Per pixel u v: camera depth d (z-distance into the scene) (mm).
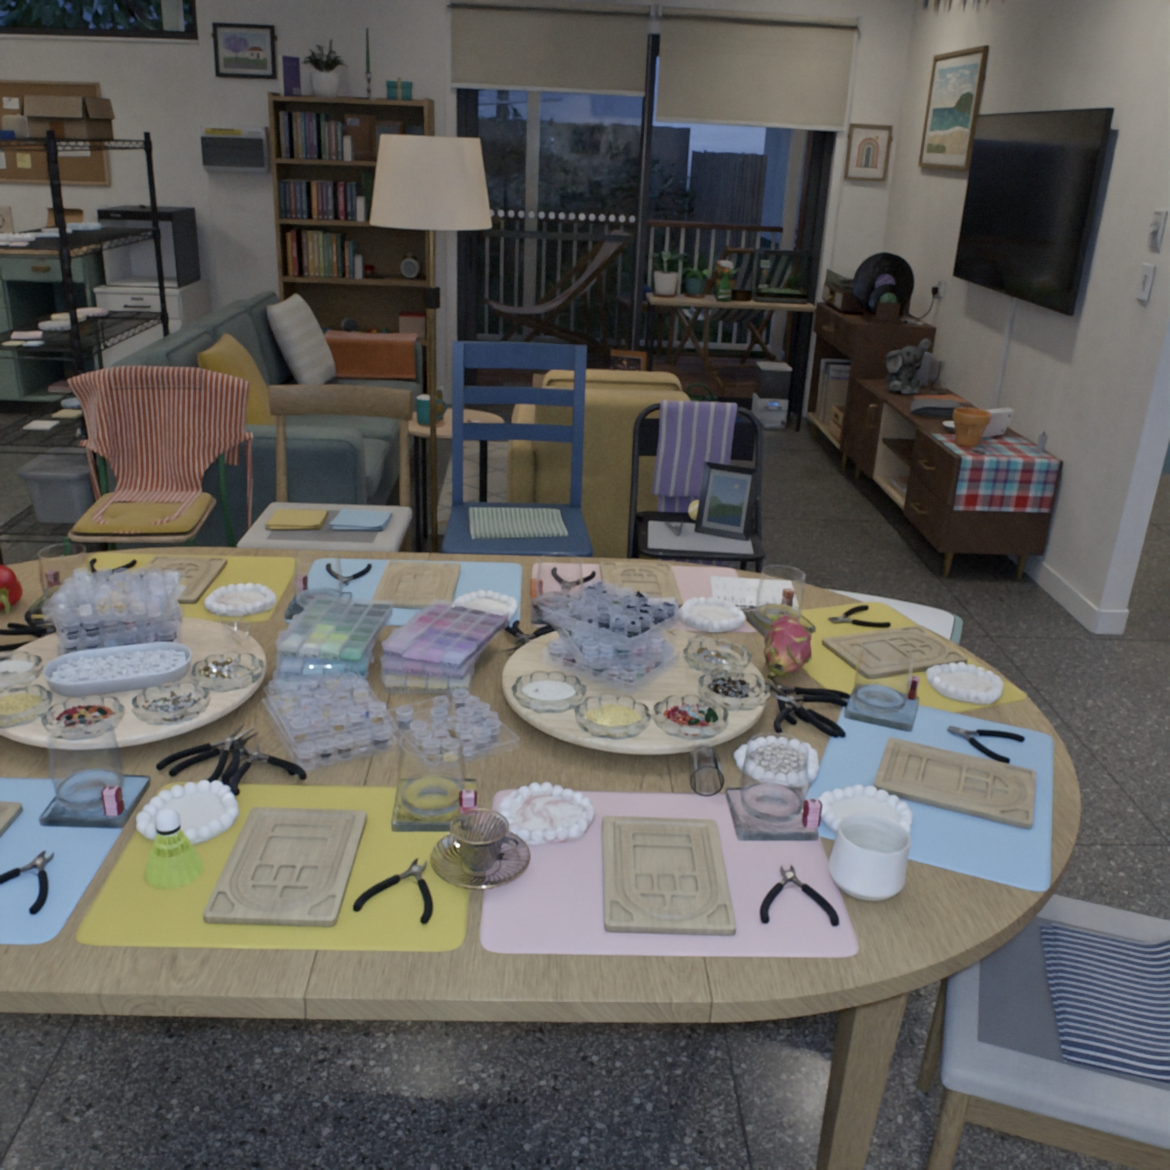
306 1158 1696
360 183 6016
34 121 3708
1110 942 1568
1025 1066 1355
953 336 5143
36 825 1248
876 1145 1766
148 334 5774
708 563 3519
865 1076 1376
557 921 1138
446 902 1158
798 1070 1908
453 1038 1944
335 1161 1694
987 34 4792
